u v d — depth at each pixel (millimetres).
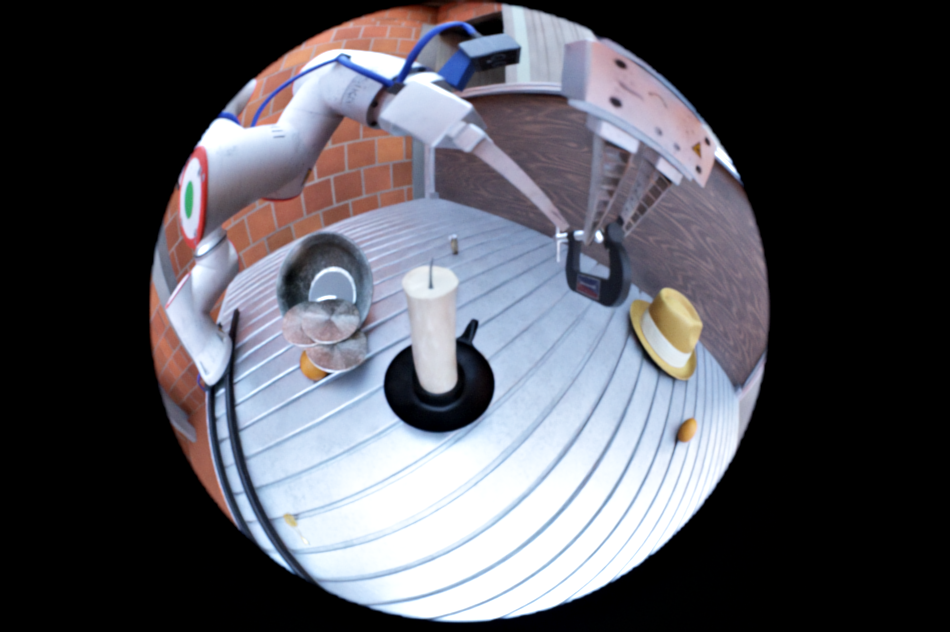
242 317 362
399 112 81
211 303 193
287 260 284
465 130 91
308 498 129
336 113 101
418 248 598
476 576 75
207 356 163
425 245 613
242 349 287
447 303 156
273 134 62
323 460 185
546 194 639
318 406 244
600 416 242
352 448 214
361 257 327
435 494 176
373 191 1186
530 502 162
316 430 215
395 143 1056
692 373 238
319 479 160
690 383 236
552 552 91
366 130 866
